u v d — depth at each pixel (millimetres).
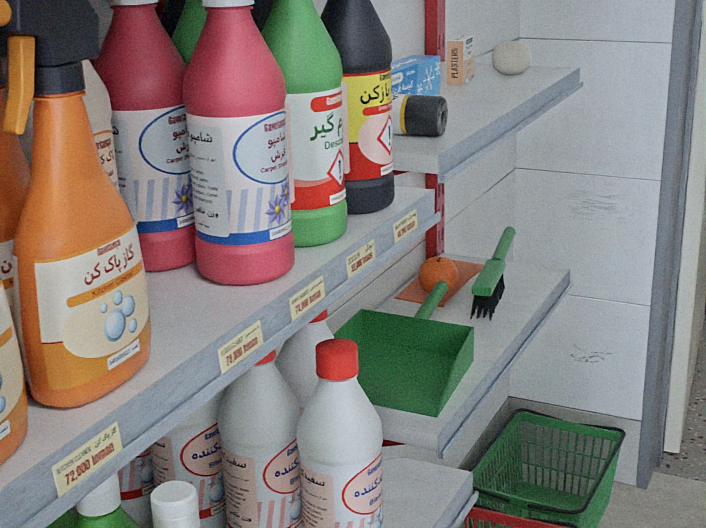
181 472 1049
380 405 1484
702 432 3042
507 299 1860
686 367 2823
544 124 2555
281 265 854
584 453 2700
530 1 2469
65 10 601
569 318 2699
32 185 620
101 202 642
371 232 974
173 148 856
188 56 919
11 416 585
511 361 1670
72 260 620
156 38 836
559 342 2735
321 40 889
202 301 820
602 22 2411
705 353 3558
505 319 1773
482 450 2685
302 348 1083
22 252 615
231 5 786
